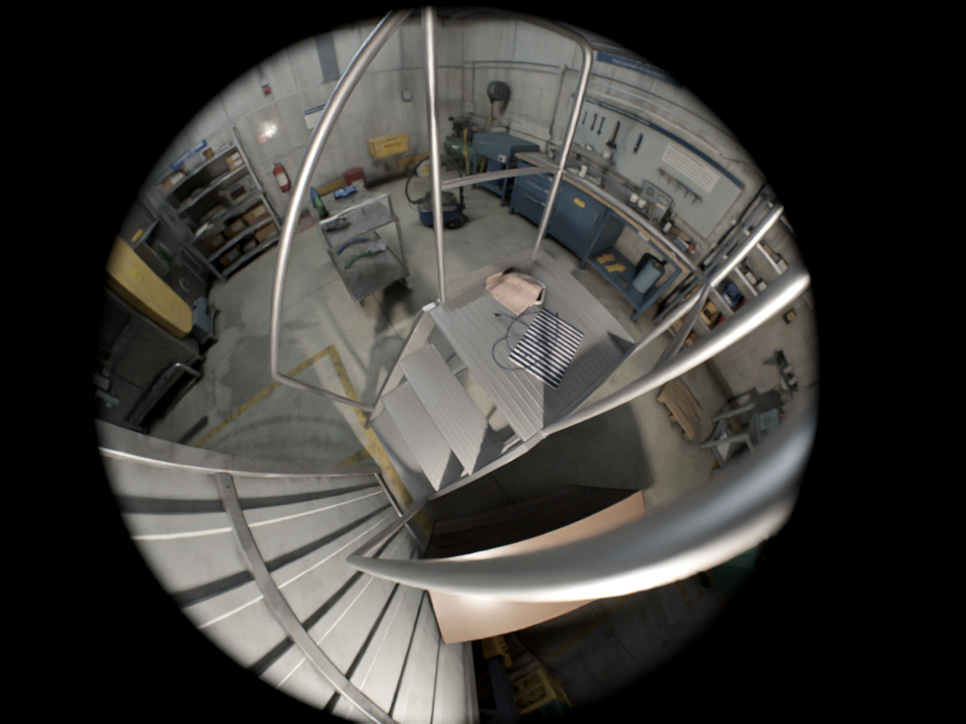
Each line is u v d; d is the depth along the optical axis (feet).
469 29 3.678
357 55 0.448
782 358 2.784
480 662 2.731
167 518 0.490
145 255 2.936
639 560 0.176
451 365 6.183
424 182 10.694
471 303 2.937
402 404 4.069
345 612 1.238
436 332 6.585
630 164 4.933
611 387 5.936
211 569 0.568
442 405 3.232
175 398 5.549
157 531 0.384
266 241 8.362
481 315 2.862
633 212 1.575
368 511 3.210
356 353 6.321
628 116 3.612
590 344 2.720
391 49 4.086
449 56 5.256
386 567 0.751
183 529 0.553
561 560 0.269
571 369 2.580
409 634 1.582
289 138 5.866
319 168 8.109
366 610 1.462
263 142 5.223
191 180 4.032
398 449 4.524
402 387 4.194
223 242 6.802
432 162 1.330
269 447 5.166
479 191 10.171
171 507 0.562
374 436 5.424
